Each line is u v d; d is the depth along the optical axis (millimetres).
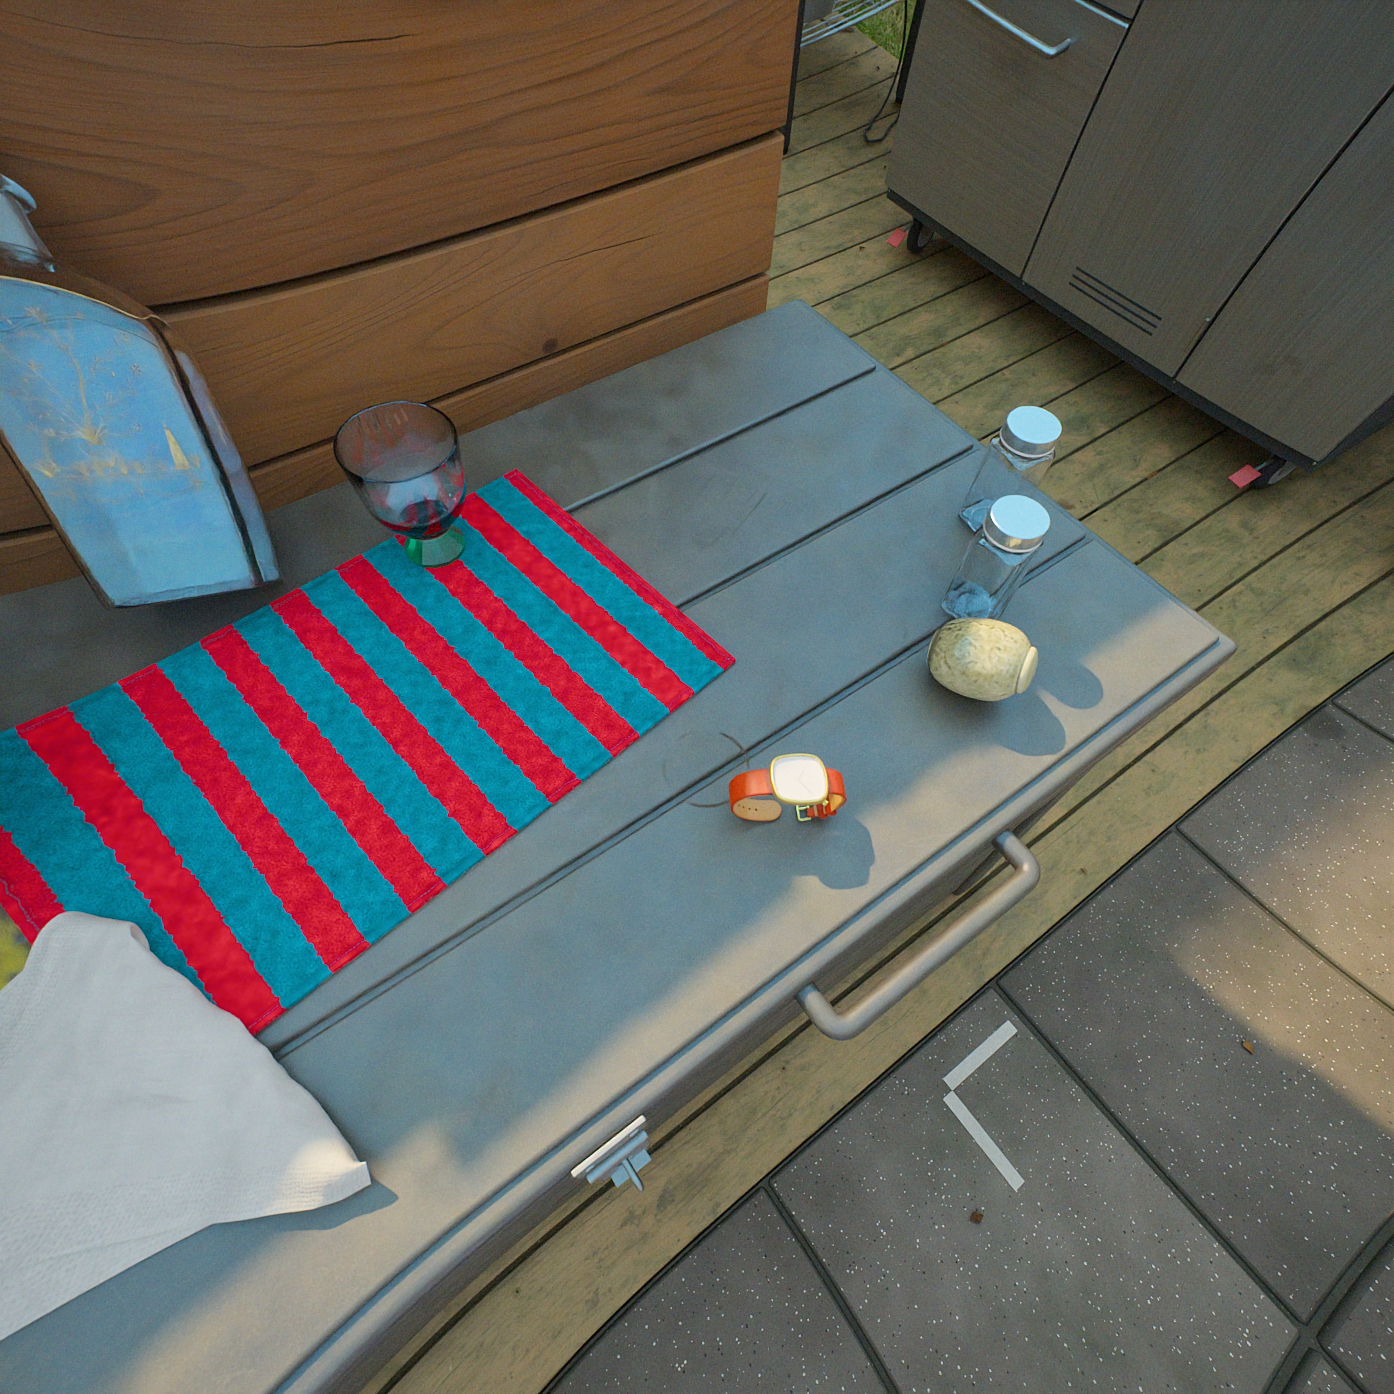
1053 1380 948
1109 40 1519
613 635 659
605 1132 484
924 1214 1009
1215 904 1238
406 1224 451
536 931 536
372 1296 439
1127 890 1242
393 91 644
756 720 630
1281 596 1565
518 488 739
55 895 532
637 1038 505
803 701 641
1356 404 1451
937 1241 996
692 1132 1041
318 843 556
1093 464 1737
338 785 579
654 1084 498
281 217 653
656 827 579
